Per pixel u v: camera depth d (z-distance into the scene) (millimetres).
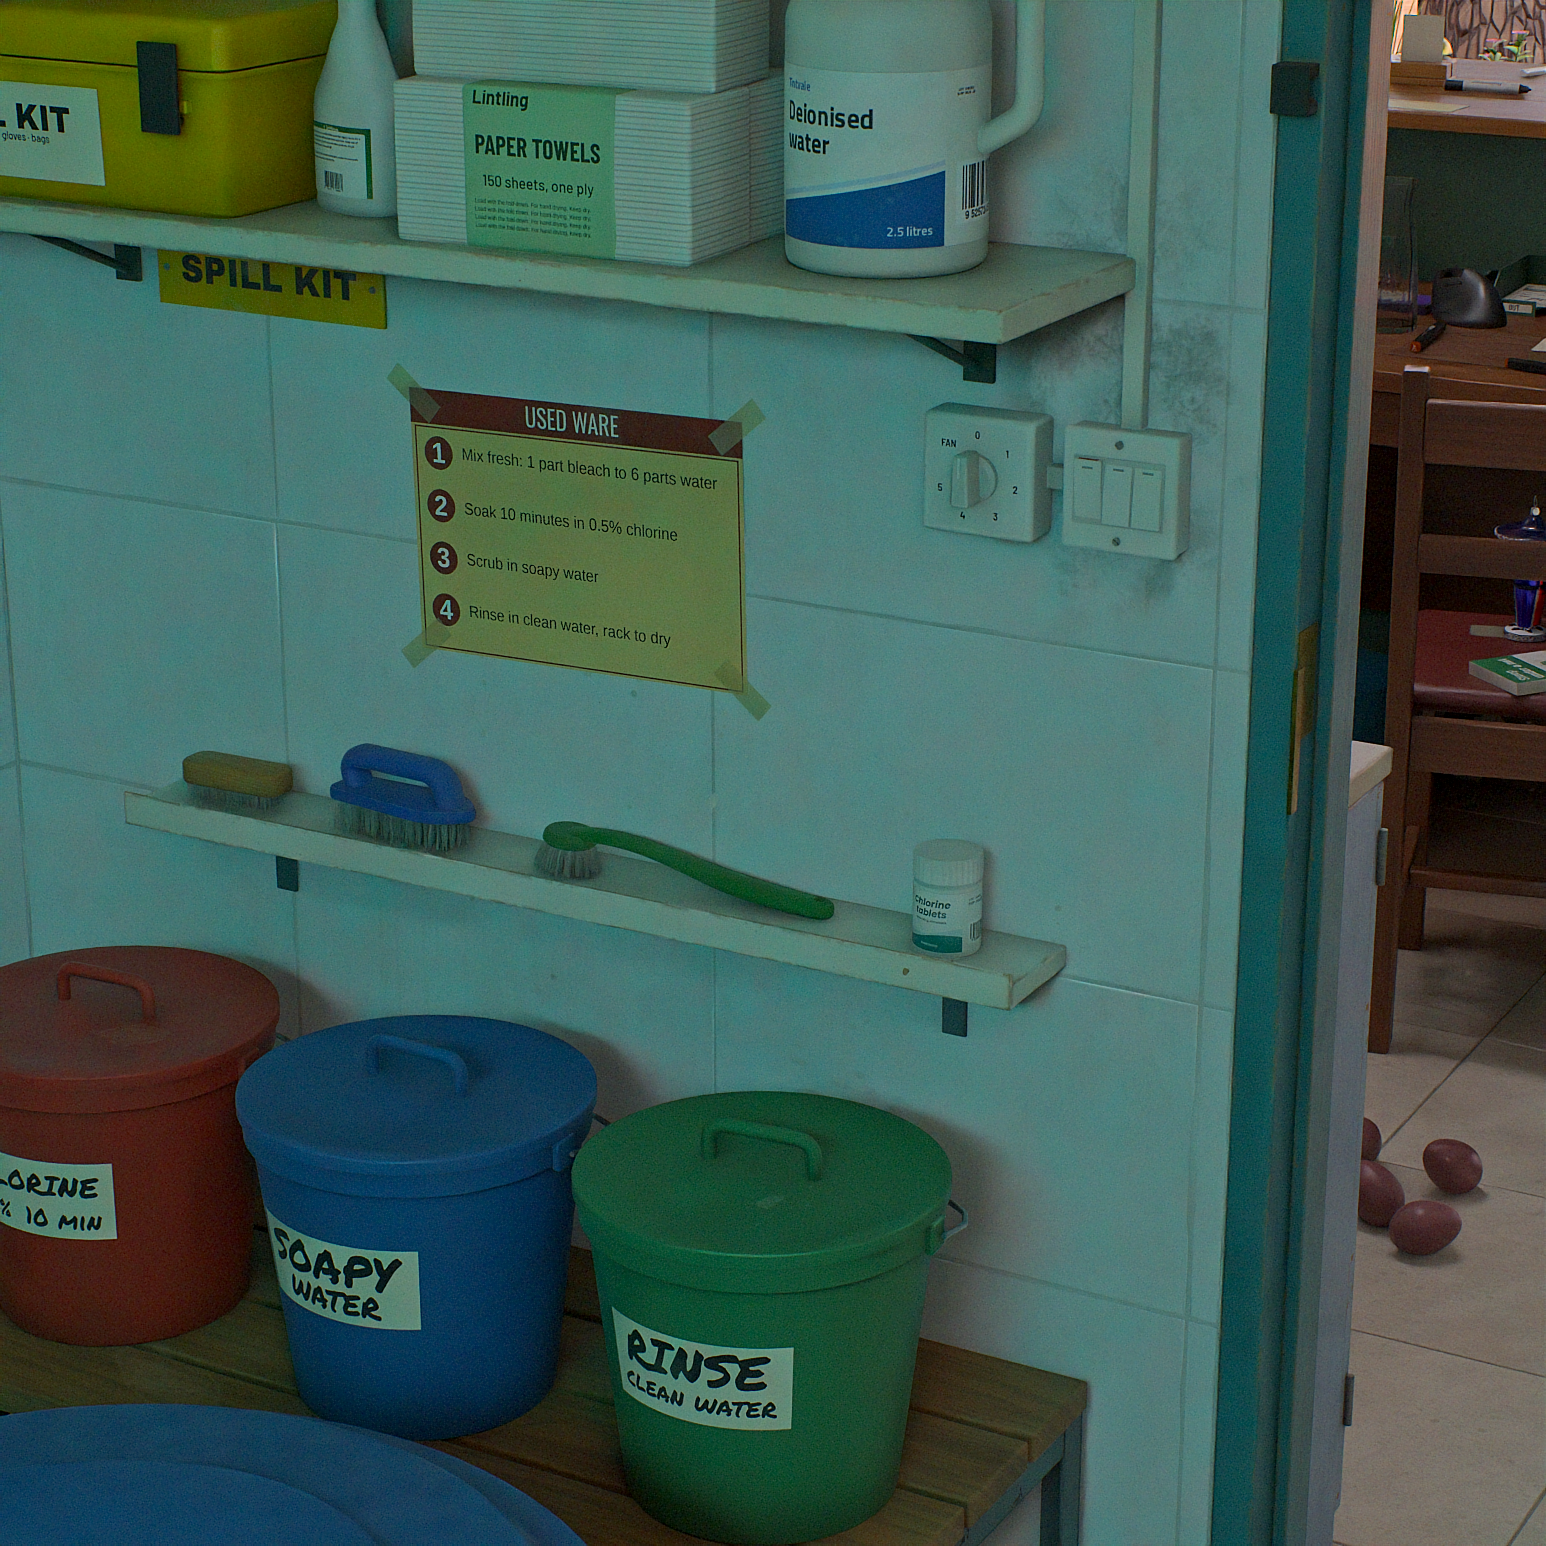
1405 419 4037
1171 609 2432
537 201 2357
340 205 2508
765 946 2564
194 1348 2675
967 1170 2652
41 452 2910
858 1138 2465
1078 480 2401
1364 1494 3335
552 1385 2611
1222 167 2320
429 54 2396
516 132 2349
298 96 2528
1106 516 2398
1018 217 2404
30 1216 2635
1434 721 4200
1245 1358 2575
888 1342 2377
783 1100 2524
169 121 2468
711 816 2677
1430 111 4862
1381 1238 3848
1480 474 5110
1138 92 2320
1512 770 4191
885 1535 2419
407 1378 2515
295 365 2752
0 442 2930
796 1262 2297
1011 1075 2608
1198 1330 2590
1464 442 4014
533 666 2720
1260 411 2358
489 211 2377
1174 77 2319
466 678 2756
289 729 2862
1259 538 2382
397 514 2744
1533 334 4736
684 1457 2388
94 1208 2619
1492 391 4453
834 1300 2328
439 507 2718
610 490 2634
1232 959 2487
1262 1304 2556
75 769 2994
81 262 2830
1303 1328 2608
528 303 2626
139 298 2811
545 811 2755
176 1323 2684
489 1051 2610
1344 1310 3083
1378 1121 4139
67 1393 2609
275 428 2780
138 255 2791
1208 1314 2581
